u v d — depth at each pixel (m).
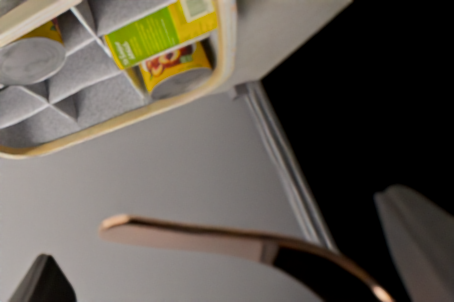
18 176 0.777
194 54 0.407
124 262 0.710
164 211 0.733
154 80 0.425
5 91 0.510
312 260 0.051
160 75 0.417
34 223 0.745
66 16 0.356
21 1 0.257
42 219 0.746
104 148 0.782
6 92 0.509
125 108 0.518
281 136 0.731
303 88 0.993
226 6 0.280
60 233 0.735
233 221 0.718
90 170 0.770
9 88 0.507
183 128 0.782
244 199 0.729
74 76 0.450
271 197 0.726
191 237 0.050
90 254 0.719
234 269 0.692
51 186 0.765
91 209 0.745
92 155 0.779
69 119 0.561
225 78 0.426
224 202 0.730
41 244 0.732
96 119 0.539
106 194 0.752
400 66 0.835
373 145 0.935
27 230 0.742
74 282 0.706
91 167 0.771
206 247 0.056
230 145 0.763
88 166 0.772
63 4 0.237
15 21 0.249
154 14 0.326
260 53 0.644
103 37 0.348
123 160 0.771
